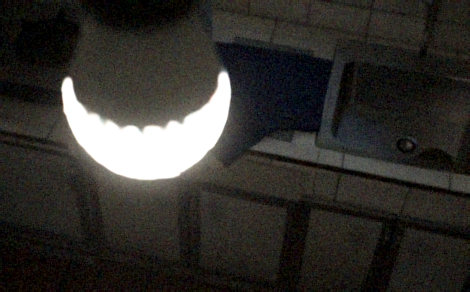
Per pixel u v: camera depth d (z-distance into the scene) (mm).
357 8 2521
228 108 2316
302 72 2433
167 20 249
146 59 261
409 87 2514
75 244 2829
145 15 245
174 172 2399
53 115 2473
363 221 2369
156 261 2787
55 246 2836
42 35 2534
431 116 2572
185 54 267
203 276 2832
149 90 266
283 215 2439
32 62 2483
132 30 249
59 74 2457
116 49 260
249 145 2225
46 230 2822
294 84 2396
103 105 271
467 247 2344
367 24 2557
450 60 2506
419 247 2397
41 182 2617
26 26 2572
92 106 274
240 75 2413
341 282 2627
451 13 2452
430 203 2266
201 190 2433
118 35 258
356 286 2623
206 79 278
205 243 2647
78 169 2506
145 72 263
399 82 2510
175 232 2641
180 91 271
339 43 2538
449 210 2268
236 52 2484
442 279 2486
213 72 283
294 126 2266
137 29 249
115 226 2699
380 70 2495
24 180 2632
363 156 2217
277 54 2485
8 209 2784
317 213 2393
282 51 2496
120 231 2714
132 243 2751
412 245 2398
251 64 2449
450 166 2204
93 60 268
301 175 2273
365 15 2533
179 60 266
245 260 2665
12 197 2723
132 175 2459
